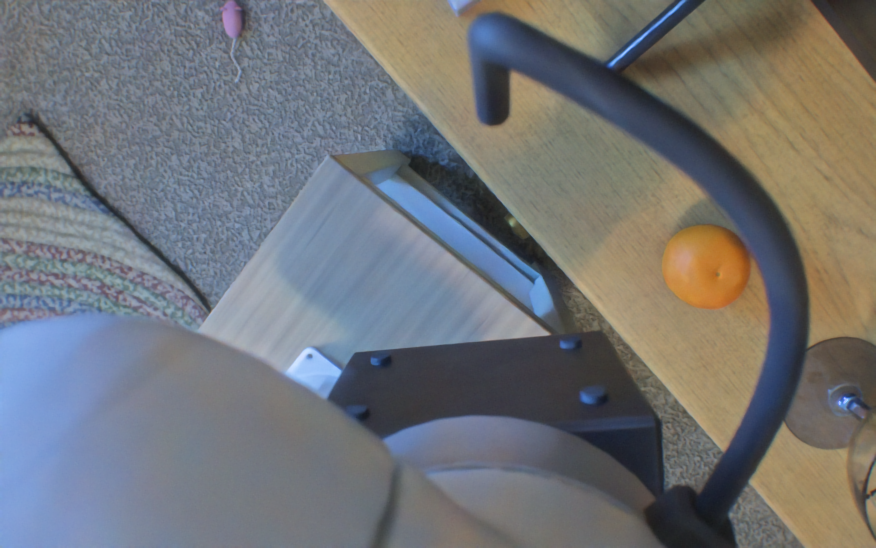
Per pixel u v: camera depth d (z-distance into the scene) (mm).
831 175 495
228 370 65
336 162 589
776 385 88
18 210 1139
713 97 492
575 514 97
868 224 500
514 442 116
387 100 1060
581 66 69
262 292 618
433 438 120
